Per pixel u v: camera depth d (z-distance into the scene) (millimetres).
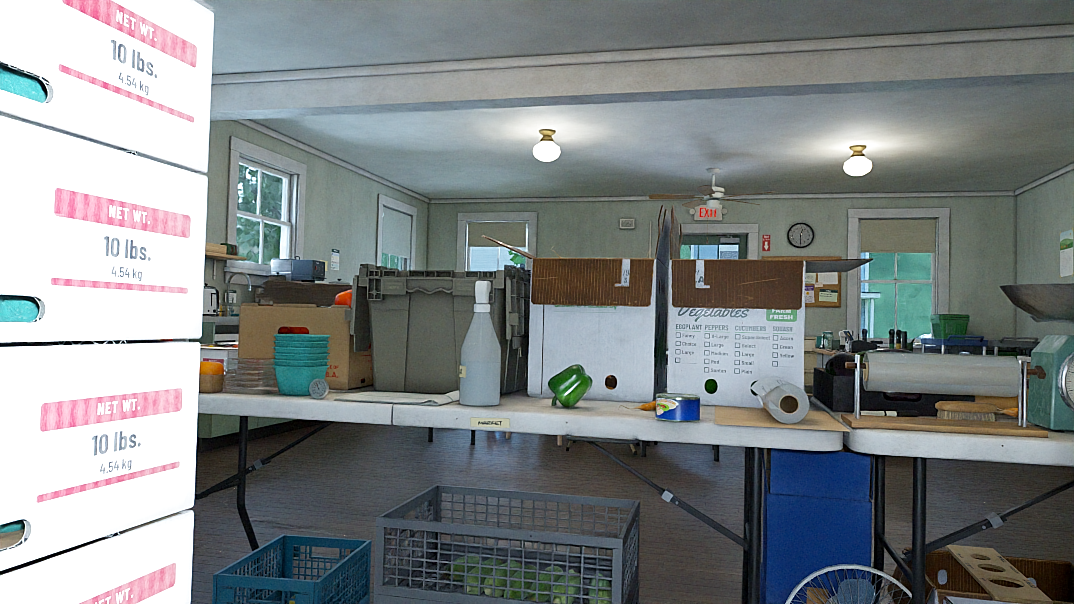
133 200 392
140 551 402
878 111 5609
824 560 1791
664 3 3832
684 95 4524
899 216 8792
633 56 4473
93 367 369
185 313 432
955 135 6230
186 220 431
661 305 1940
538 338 1861
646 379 1798
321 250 7514
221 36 4444
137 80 394
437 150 7271
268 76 5044
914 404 1671
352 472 4550
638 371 1803
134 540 398
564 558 2130
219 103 5159
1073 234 7119
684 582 2743
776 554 1819
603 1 3827
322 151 7446
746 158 7269
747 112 5723
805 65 4272
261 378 1953
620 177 8363
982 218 8605
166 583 421
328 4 3951
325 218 7578
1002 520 1674
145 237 401
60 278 350
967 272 8621
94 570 372
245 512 2363
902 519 3753
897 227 8808
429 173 8418
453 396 1716
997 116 5658
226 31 4364
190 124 433
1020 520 3795
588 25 4139
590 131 6407
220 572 2072
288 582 2026
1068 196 7238
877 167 7516
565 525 3477
